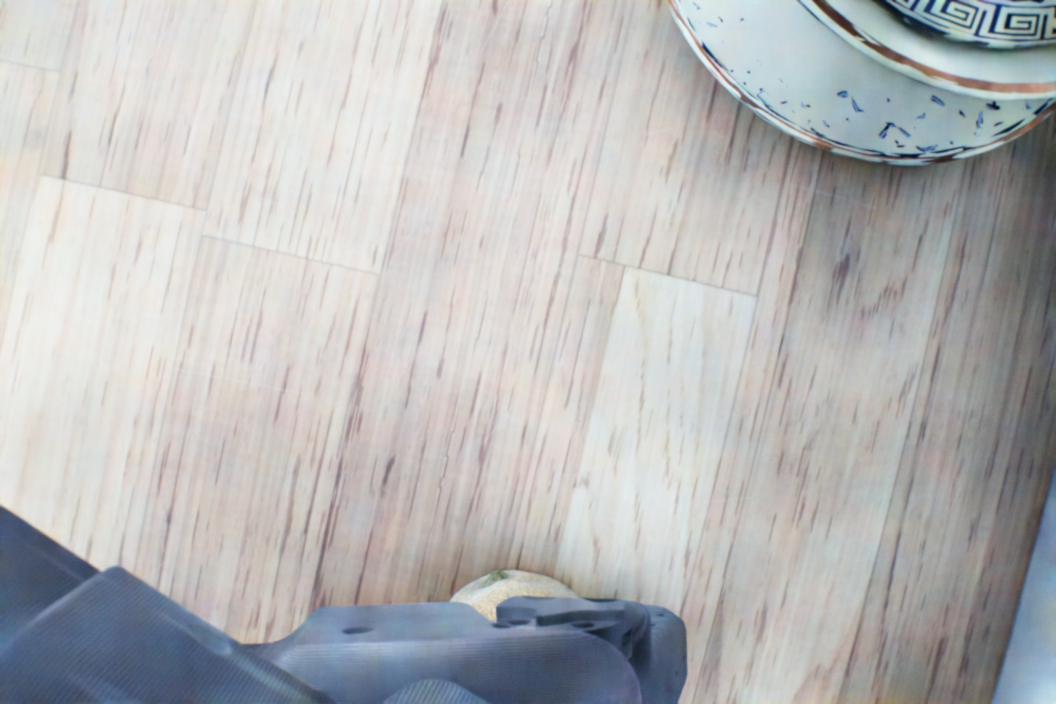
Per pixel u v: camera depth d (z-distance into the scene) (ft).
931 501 0.900
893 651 0.905
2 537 0.317
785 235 0.889
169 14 0.873
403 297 0.886
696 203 0.886
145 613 0.321
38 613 0.290
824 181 0.887
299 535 0.892
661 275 0.888
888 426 0.897
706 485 0.896
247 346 0.885
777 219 0.888
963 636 0.906
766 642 0.903
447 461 0.892
